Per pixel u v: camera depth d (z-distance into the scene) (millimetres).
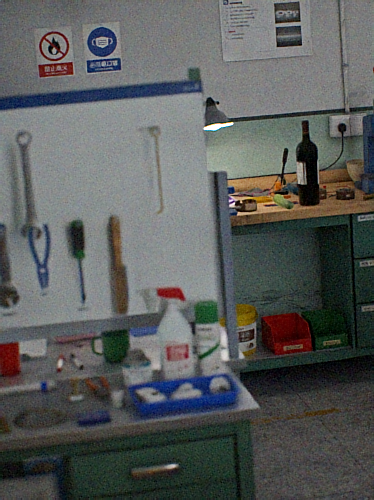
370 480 4699
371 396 5631
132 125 3363
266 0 5902
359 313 5697
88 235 3397
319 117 6071
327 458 4947
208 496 3225
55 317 3423
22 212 3349
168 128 3385
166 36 5847
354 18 6010
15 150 3313
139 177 3395
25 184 3253
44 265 3389
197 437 3186
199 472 3207
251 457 3225
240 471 3227
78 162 3353
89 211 3385
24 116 3300
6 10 5675
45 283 3399
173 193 3422
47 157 3334
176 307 3405
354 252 5635
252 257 6140
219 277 3700
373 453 4963
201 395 3225
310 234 6177
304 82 6023
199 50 5891
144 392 3257
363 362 6126
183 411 3184
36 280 3393
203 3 5851
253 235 6120
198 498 3220
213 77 5930
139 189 3401
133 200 3404
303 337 5850
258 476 4817
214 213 3659
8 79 5739
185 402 3178
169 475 3192
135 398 3198
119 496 3176
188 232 3452
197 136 3405
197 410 3185
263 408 5577
